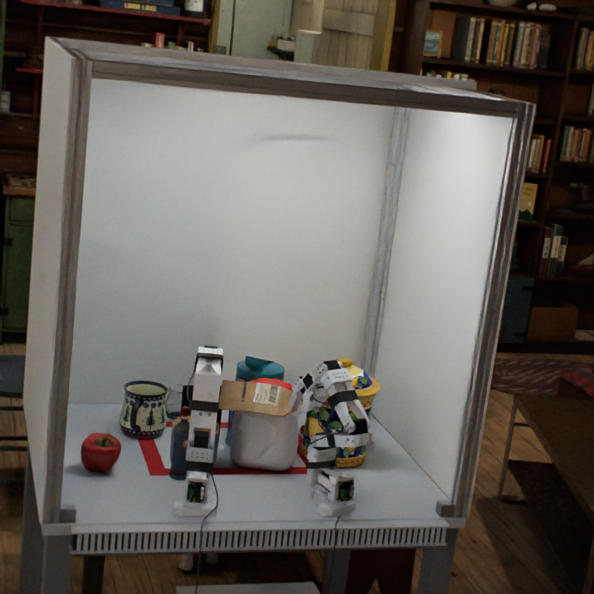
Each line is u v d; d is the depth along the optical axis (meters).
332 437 2.316
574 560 3.823
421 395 2.655
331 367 2.342
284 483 2.462
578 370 5.479
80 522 2.175
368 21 6.696
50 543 2.176
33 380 2.456
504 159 2.240
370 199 2.855
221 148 2.721
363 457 2.616
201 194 2.737
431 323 2.618
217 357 2.421
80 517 2.195
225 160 2.731
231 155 2.732
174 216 2.733
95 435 2.414
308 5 8.284
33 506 2.762
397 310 2.818
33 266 2.603
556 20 6.561
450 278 2.529
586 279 6.810
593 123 6.870
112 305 2.748
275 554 3.972
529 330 6.813
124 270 2.734
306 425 2.613
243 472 2.494
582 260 7.091
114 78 1.977
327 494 2.403
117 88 2.621
